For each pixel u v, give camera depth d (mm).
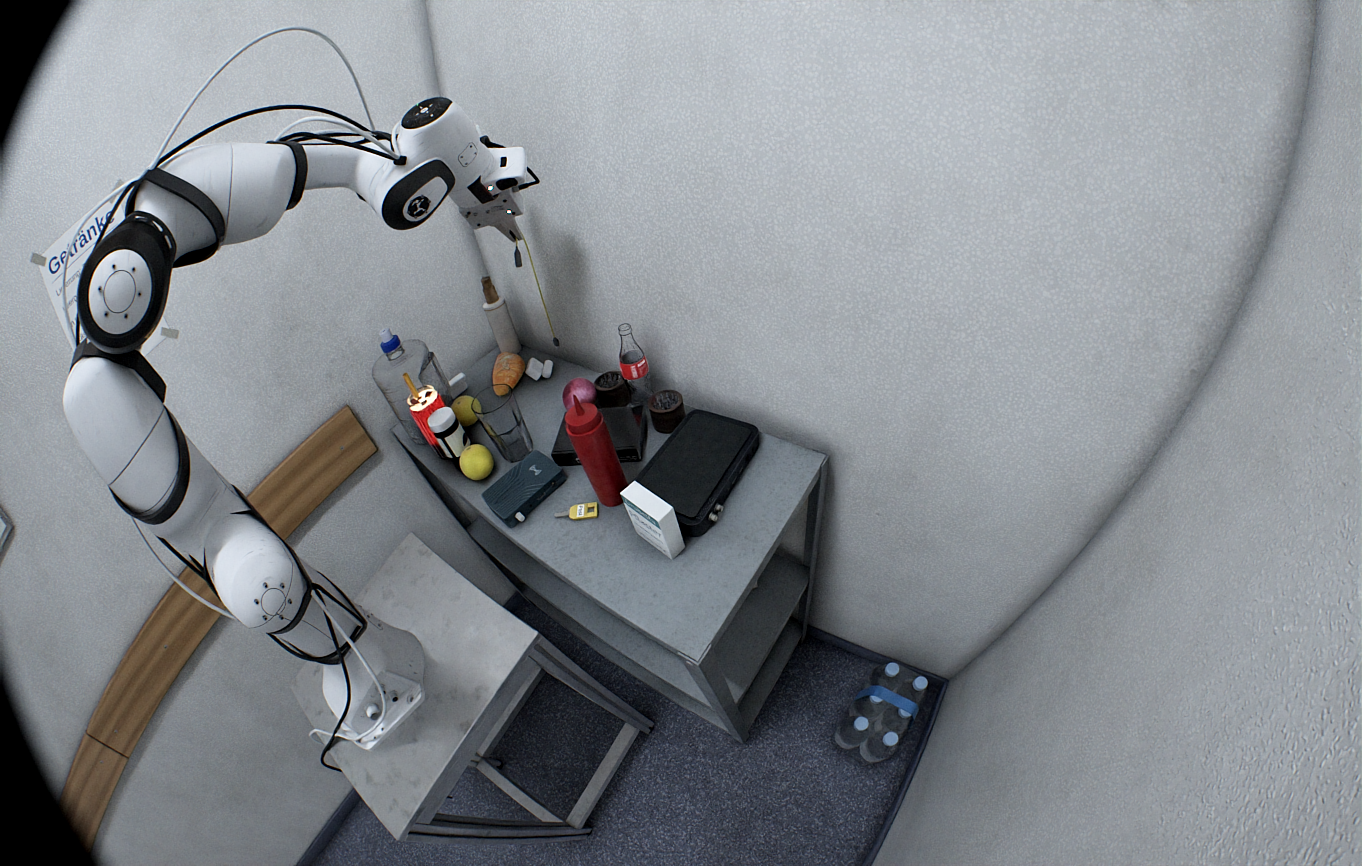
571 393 793
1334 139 120
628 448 727
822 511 860
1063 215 379
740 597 568
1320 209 161
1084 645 473
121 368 114
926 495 730
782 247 577
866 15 341
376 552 857
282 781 488
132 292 98
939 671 1133
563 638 1314
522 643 565
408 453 881
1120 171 318
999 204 410
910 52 350
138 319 111
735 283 652
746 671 841
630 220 667
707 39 426
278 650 575
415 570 639
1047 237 403
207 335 391
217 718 359
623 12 433
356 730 380
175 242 141
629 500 567
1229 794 120
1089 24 244
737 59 431
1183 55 208
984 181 403
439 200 457
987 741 626
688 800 950
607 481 637
